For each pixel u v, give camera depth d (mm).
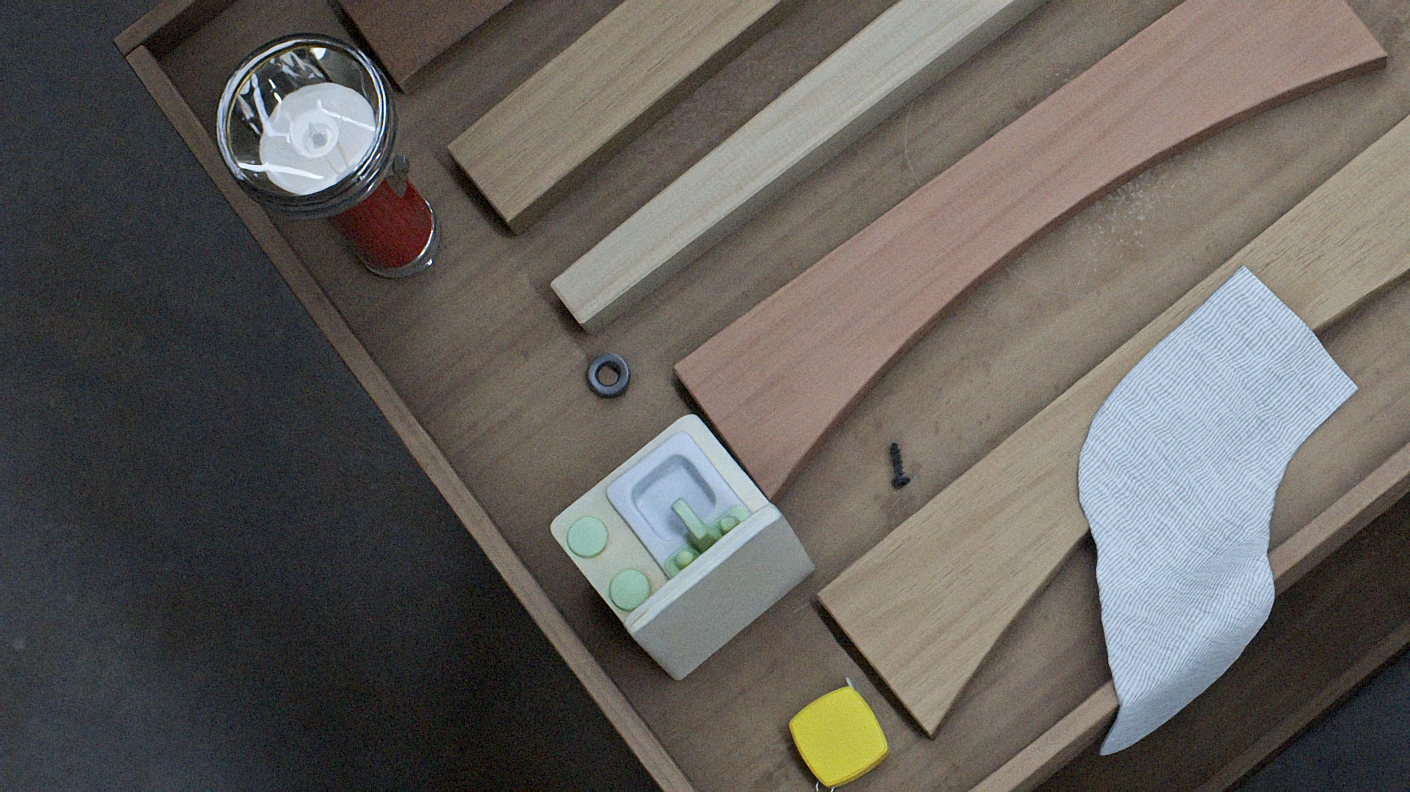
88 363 2420
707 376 1605
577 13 1668
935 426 1619
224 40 1665
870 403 1622
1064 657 1593
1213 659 1584
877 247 1620
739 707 1588
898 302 1614
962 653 1575
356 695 2364
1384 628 2220
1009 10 1641
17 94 2469
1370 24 1665
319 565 2386
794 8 1664
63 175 2454
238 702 2363
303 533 2391
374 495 2398
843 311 1613
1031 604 1597
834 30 1665
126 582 2383
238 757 2354
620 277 1608
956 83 1659
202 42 1665
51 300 2431
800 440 1598
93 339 2425
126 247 2440
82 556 2387
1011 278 1636
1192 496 1603
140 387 2416
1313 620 2222
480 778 2351
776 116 1623
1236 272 1615
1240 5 1648
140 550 2388
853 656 1594
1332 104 1656
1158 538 1595
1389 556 2231
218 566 2386
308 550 2388
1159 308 1632
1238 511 1606
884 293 1615
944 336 1629
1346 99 1657
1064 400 1602
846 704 1570
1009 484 1593
